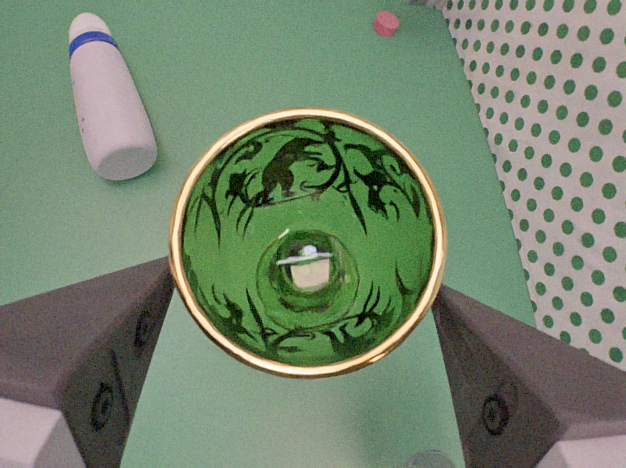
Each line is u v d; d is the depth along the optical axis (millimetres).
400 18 471
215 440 283
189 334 302
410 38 464
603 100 289
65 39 351
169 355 294
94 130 273
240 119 371
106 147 271
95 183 319
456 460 321
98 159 275
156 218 323
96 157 274
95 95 281
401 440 316
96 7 371
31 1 355
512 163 406
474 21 437
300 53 413
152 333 80
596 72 291
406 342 344
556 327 357
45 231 296
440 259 86
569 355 67
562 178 341
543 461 50
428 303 83
